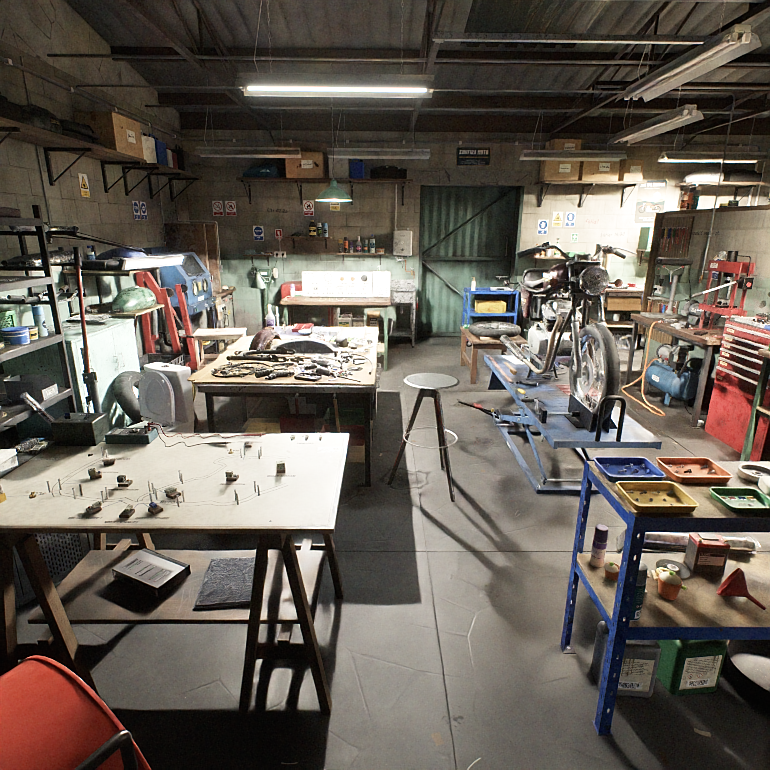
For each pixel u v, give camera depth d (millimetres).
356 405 4667
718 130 7267
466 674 2000
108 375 4104
